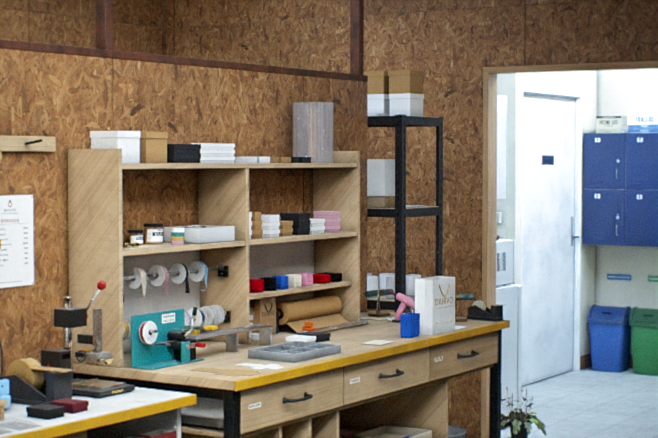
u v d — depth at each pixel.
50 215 4.685
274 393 4.603
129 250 4.680
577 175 10.524
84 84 4.810
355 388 5.036
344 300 5.960
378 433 5.765
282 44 8.482
